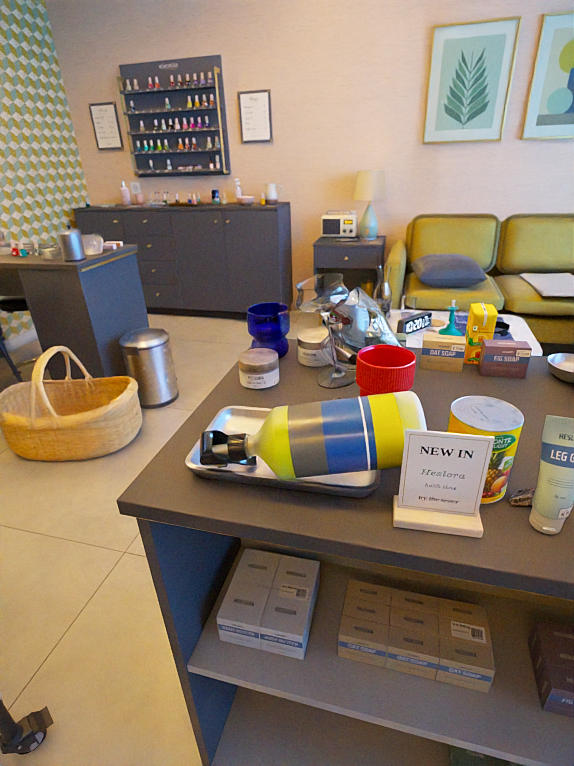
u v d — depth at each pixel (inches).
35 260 82.94
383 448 18.35
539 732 23.80
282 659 27.77
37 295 84.18
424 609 27.99
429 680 26.36
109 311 88.51
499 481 19.32
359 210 125.61
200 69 119.14
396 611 27.93
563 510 17.32
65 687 42.93
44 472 73.22
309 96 115.89
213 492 21.13
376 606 28.29
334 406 19.25
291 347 36.78
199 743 32.31
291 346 36.98
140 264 136.96
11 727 35.94
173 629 25.82
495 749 23.20
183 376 103.89
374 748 34.42
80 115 134.05
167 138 129.81
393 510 19.20
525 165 110.43
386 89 110.77
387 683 26.29
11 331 121.62
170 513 20.25
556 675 24.20
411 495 18.67
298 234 133.29
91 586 53.13
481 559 17.13
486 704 25.10
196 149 125.98
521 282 104.18
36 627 48.63
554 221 105.74
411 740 34.80
